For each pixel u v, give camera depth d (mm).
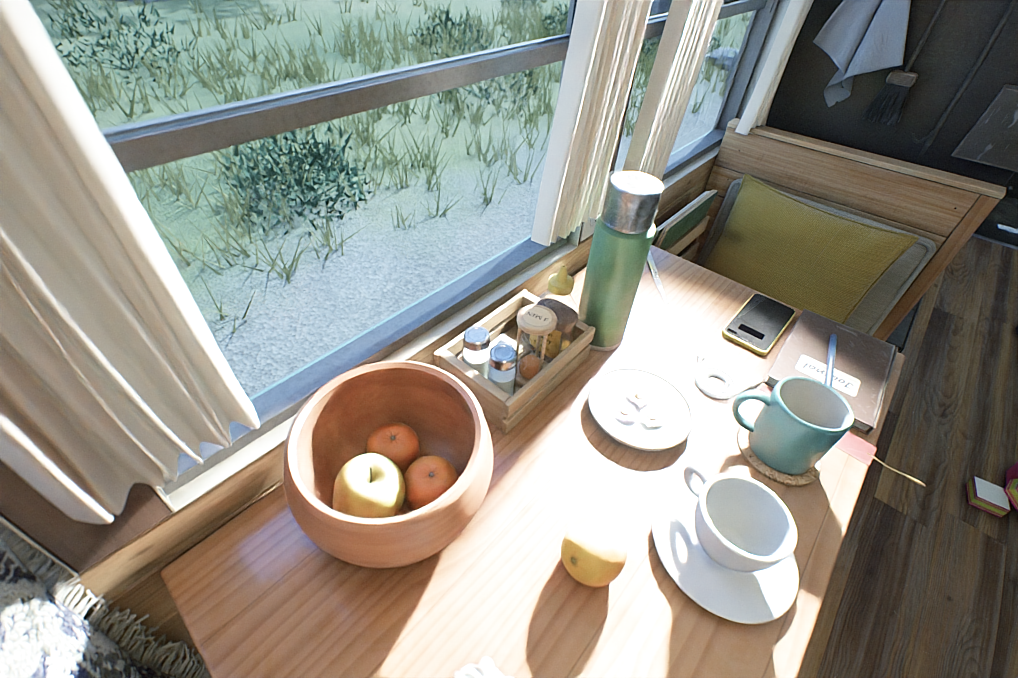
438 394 568
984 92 962
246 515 530
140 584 483
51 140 244
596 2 511
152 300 341
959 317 2014
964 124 1002
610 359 735
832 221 1015
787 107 1204
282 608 461
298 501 418
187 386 399
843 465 603
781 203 1076
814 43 1111
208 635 442
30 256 264
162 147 359
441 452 573
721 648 447
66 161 259
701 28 726
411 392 579
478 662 433
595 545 453
